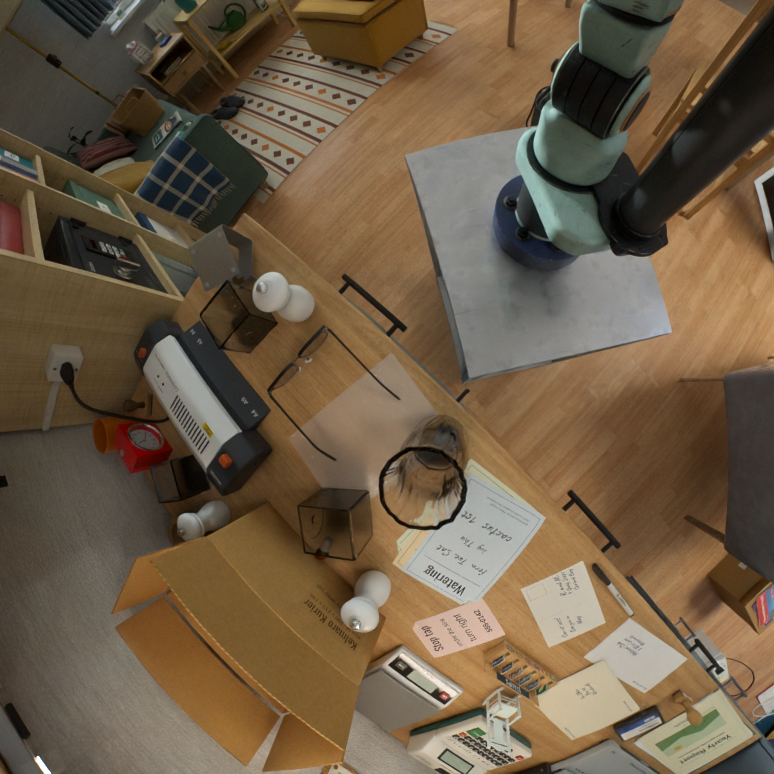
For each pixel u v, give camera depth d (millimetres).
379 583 410
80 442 513
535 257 408
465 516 405
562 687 356
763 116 65
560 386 1125
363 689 419
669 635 309
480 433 400
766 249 765
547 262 410
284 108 1435
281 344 476
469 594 404
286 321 473
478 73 1124
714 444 916
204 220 1305
